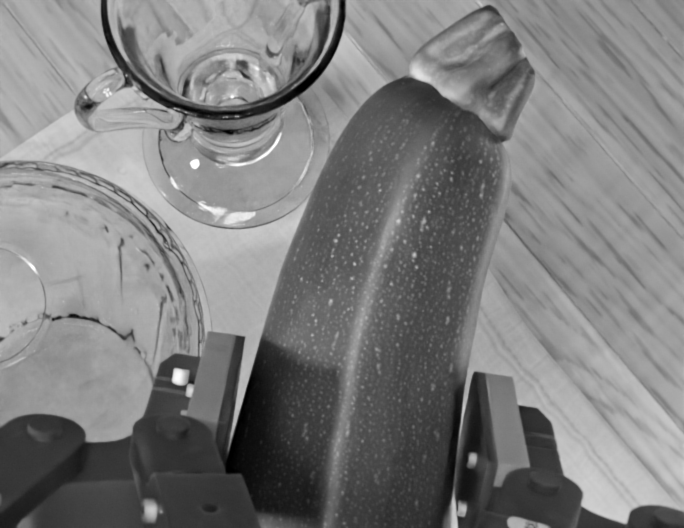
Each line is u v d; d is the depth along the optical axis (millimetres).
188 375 262
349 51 551
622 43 555
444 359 266
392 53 551
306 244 271
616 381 523
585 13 557
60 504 227
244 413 270
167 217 532
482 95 277
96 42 549
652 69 552
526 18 556
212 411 245
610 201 539
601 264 533
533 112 547
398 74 549
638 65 553
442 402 266
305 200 535
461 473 273
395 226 264
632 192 540
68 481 227
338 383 260
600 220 537
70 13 551
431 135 268
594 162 543
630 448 517
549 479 236
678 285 532
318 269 267
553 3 558
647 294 531
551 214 537
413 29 554
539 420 270
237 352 267
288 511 257
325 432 258
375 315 262
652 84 551
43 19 550
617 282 532
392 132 269
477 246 270
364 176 268
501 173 273
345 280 264
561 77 551
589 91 550
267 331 272
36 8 551
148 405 253
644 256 534
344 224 267
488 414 259
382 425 259
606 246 535
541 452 258
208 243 530
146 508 210
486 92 278
